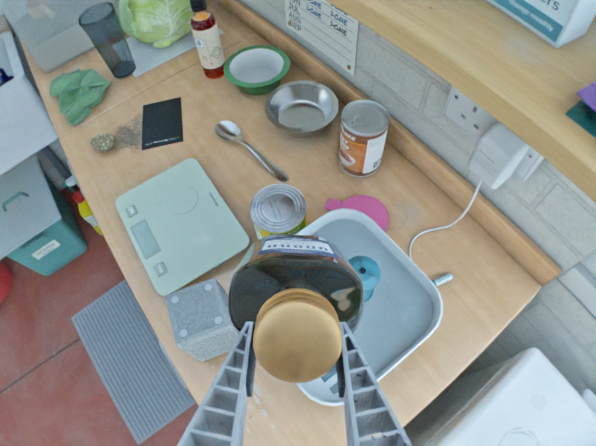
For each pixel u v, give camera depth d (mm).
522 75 228
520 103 215
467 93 241
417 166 664
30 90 942
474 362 924
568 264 499
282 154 695
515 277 562
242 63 798
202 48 734
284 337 131
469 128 492
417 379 498
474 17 260
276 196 531
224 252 581
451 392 742
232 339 483
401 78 592
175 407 1274
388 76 616
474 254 584
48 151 1537
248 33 884
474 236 600
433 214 623
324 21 664
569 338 571
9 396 1291
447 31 251
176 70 828
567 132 203
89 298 1491
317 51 746
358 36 617
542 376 513
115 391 1302
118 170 695
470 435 482
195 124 742
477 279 564
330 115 684
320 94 730
